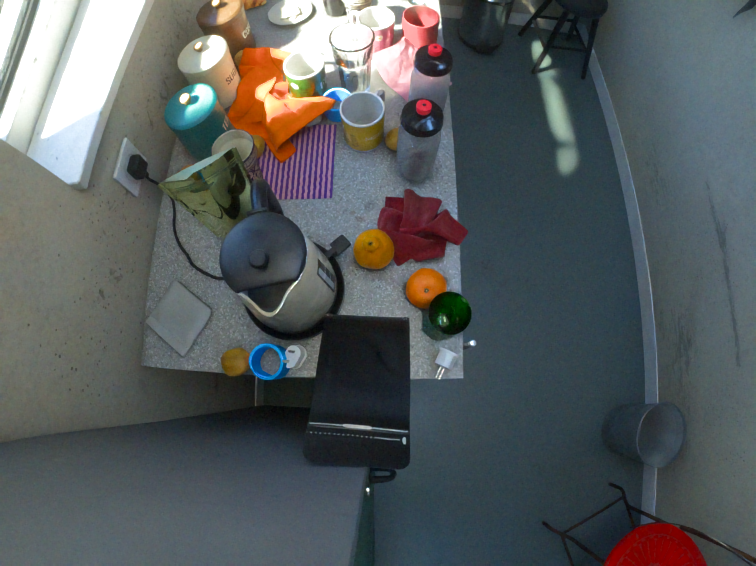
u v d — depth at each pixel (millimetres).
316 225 752
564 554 1390
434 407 1544
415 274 689
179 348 691
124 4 570
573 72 1919
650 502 1370
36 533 178
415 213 746
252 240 510
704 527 1084
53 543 169
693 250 1262
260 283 502
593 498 1445
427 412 1540
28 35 512
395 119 804
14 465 285
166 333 698
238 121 801
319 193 765
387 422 531
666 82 1316
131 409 658
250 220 520
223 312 716
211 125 682
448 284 727
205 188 553
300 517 276
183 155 790
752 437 949
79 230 518
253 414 1103
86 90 524
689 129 1223
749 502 948
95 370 557
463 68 1904
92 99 519
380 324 645
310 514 285
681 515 1188
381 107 717
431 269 691
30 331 414
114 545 175
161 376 788
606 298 1638
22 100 487
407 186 769
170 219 757
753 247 973
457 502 1458
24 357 401
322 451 483
